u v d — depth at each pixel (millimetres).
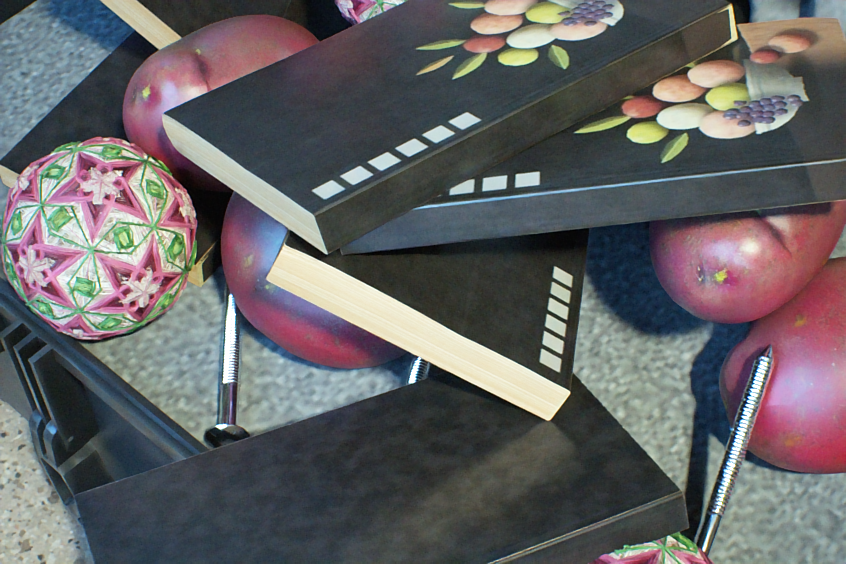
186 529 491
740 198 476
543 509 474
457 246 539
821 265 532
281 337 565
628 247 639
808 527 556
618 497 474
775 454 545
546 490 482
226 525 490
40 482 709
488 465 498
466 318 509
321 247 474
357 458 512
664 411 588
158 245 558
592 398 522
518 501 480
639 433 581
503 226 489
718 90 515
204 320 609
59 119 653
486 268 538
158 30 631
